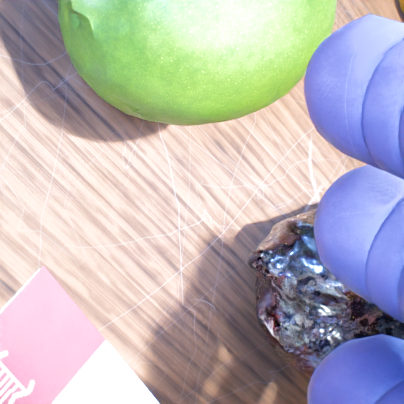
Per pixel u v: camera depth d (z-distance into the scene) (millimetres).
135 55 230
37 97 261
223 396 302
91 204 272
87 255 271
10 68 256
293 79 250
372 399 112
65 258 267
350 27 102
